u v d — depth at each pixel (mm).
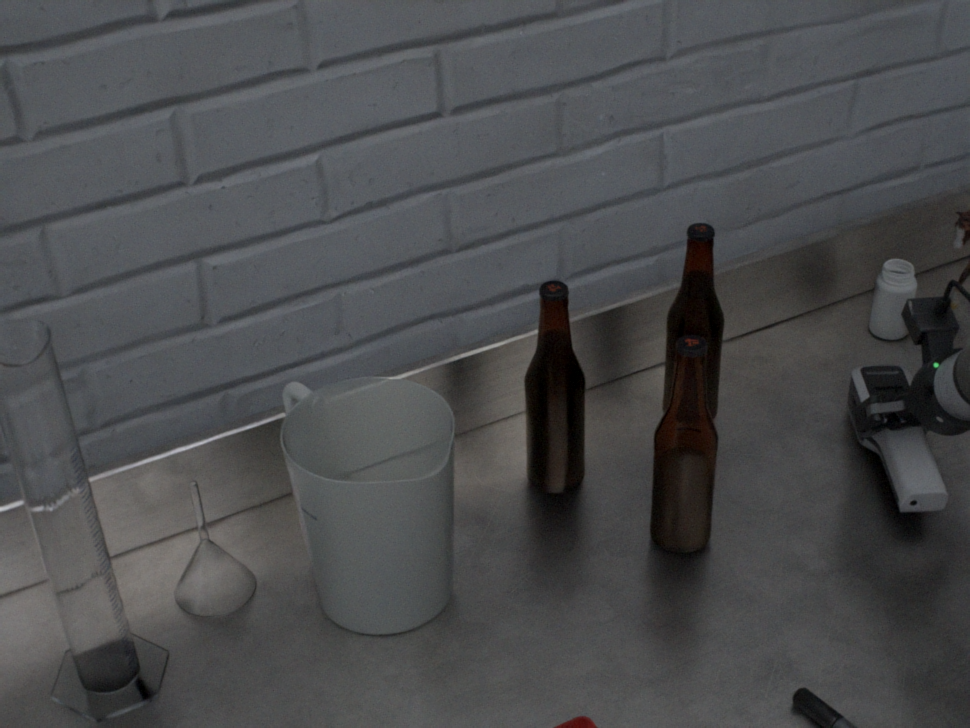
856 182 1770
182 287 1363
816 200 1751
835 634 1324
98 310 1330
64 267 1288
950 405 1315
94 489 1342
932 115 1775
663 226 1643
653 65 1510
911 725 1240
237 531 1428
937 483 1400
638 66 1500
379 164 1403
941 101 1770
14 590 1356
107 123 1235
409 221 1458
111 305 1334
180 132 1276
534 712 1250
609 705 1256
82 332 1333
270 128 1320
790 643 1315
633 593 1364
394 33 1333
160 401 1420
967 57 1751
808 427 1563
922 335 1378
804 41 1600
